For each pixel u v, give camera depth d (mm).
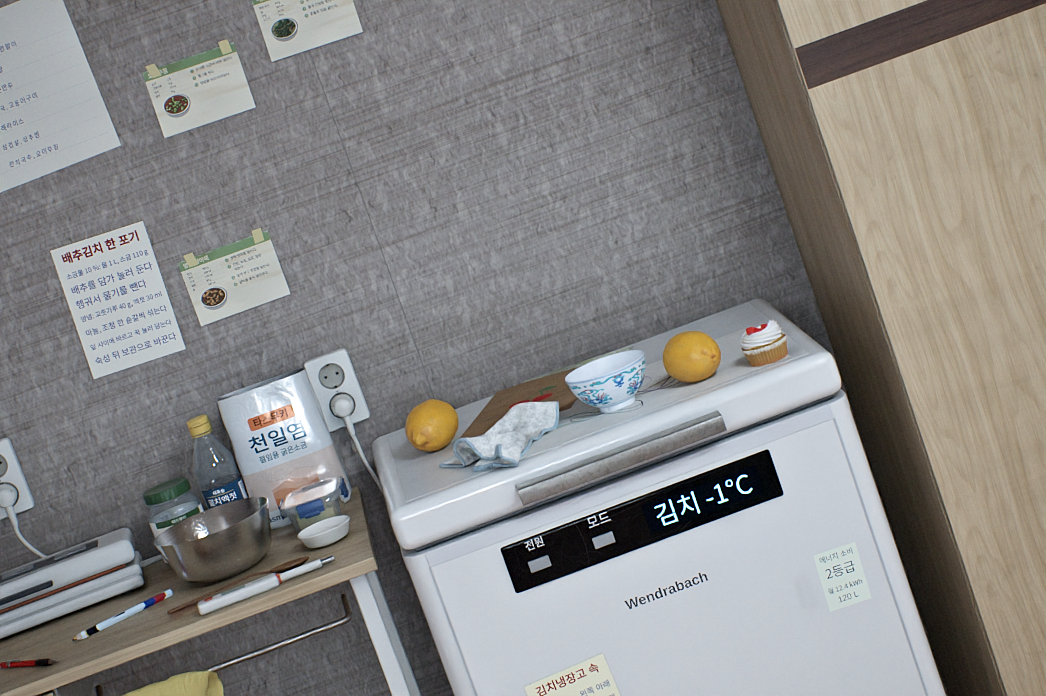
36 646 4515
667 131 4806
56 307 4751
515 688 4294
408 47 4744
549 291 4827
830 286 4649
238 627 4861
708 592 4301
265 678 4878
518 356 4838
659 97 4797
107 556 4647
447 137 4772
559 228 4813
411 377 4826
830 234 4465
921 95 4238
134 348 4771
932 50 4230
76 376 4771
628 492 4265
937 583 4657
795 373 4265
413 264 4798
